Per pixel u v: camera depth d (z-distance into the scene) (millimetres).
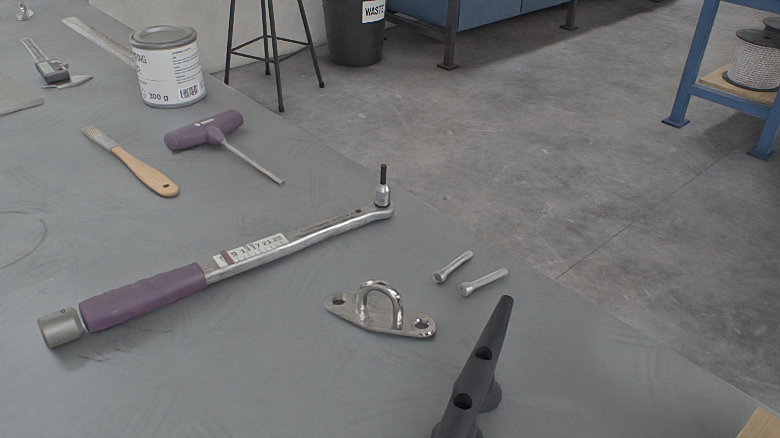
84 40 917
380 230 525
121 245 498
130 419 359
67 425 354
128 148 636
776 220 2175
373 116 2809
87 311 405
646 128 2779
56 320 395
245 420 361
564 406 375
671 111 2812
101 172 594
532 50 3627
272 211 545
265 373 391
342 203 558
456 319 437
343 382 387
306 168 610
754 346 1654
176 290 435
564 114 2881
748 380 1553
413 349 412
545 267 1922
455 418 322
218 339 415
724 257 1985
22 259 480
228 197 562
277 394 378
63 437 347
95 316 406
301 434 354
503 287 467
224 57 3220
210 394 376
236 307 441
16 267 472
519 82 3200
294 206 552
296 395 377
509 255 500
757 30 2698
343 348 411
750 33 2655
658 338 1673
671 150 2606
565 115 2872
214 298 449
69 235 508
